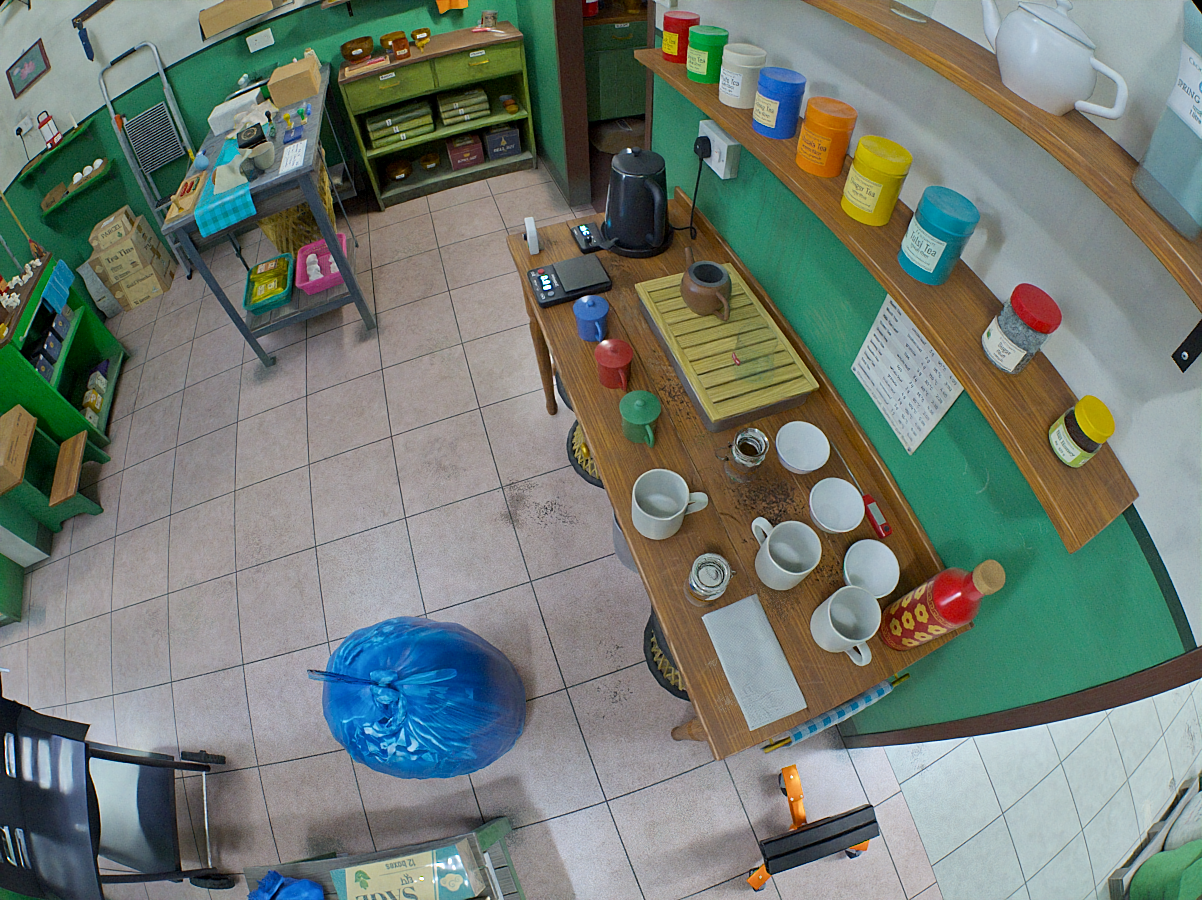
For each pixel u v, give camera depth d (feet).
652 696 4.703
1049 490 1.363
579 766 4.396
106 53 4.550
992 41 1.051
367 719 3.065
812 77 2.315
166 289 8.083
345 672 3.220
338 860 2.889
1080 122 1.013
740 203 3.565
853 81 2.065
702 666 2.562
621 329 3.681
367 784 4.276
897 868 3.669
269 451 6.171
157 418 6.553
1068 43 0.778
